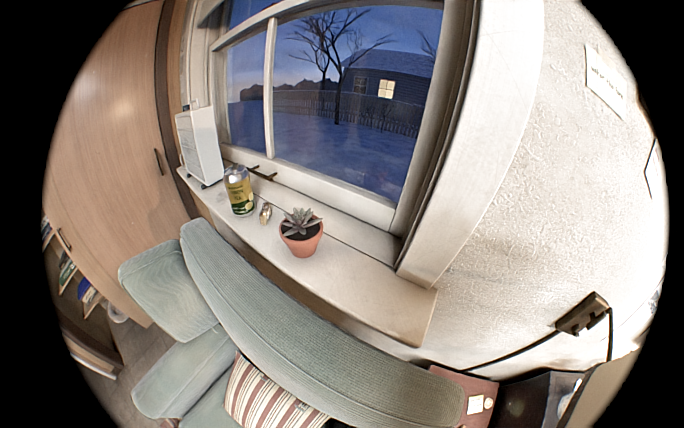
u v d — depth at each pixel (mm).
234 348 512
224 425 244
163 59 263
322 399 147
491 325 297
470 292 285
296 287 731
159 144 524
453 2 103
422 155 291
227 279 214
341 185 433
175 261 275
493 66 100
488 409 295
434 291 315
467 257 254
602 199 77
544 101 92
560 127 93
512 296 236
